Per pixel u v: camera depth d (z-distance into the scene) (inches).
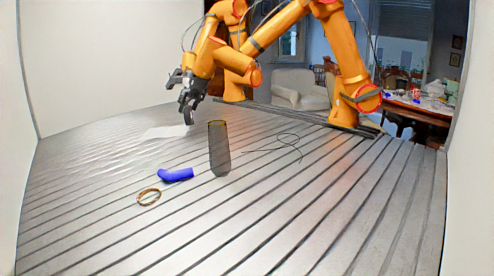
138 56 48.64
